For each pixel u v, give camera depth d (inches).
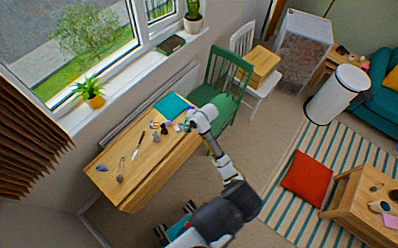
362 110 81.15
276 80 76.38
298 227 65.61
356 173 61.79
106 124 51.21
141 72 50.73
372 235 53.12
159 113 54.09
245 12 93.53
